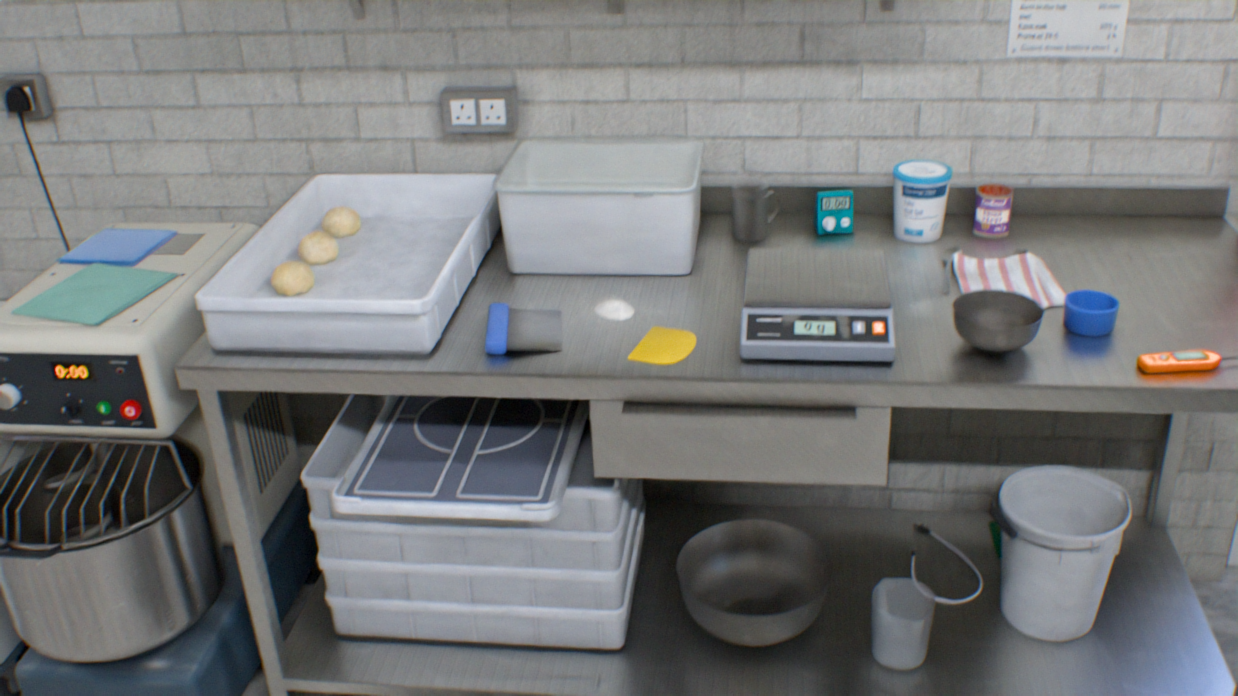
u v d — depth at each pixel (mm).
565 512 2230
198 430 2488
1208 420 2588
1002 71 2300
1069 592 2267
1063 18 2238
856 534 2671
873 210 2444
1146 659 2284
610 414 1944
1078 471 2382
